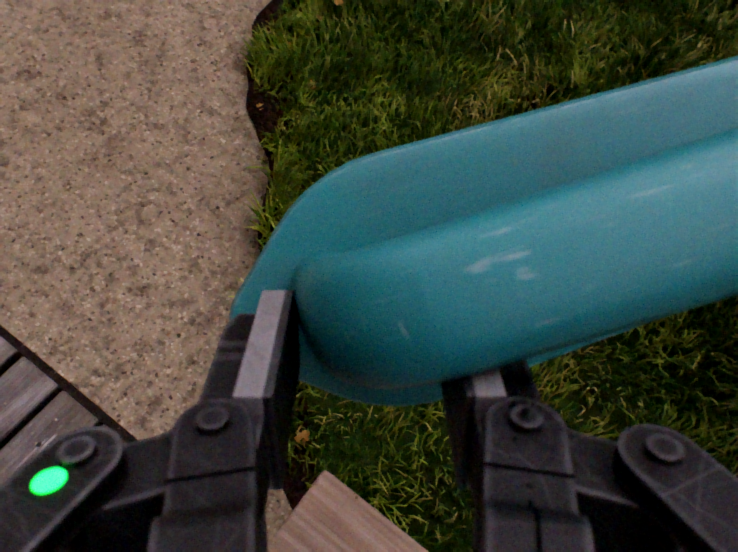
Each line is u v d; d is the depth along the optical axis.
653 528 0.087
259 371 0.107
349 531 0.326
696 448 0.089
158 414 1.058
